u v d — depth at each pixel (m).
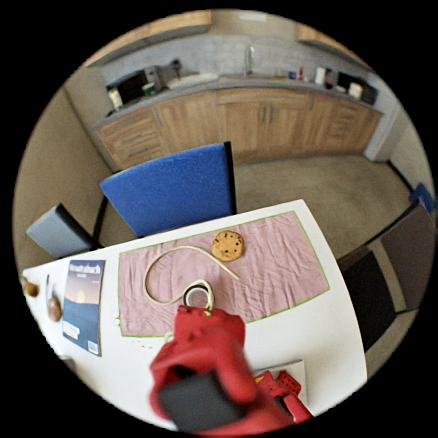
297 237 0.314
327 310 0.223
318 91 0.822
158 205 0.472
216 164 0.410
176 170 0.396
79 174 1.014
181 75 0.974
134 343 0.212
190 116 0.967
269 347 0.205
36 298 0.226
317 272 0.268
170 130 1.022
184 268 0.299
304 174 1.459
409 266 0.281
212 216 0.566
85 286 0.273
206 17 0.371
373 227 1.043
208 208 0.532
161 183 0.415
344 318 0.205
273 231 0.328
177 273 0.294
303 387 0.135
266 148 1.387
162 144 1.100
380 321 0.322
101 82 0.699
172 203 0.480
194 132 1.098
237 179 1.467
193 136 1.128
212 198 0.502
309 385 0.142
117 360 0.183
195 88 0.751
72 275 0.288
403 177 1.334
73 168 0.919
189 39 0.647
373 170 1.504
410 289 0.255
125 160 1.095
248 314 0.243
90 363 0.160
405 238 0.311
